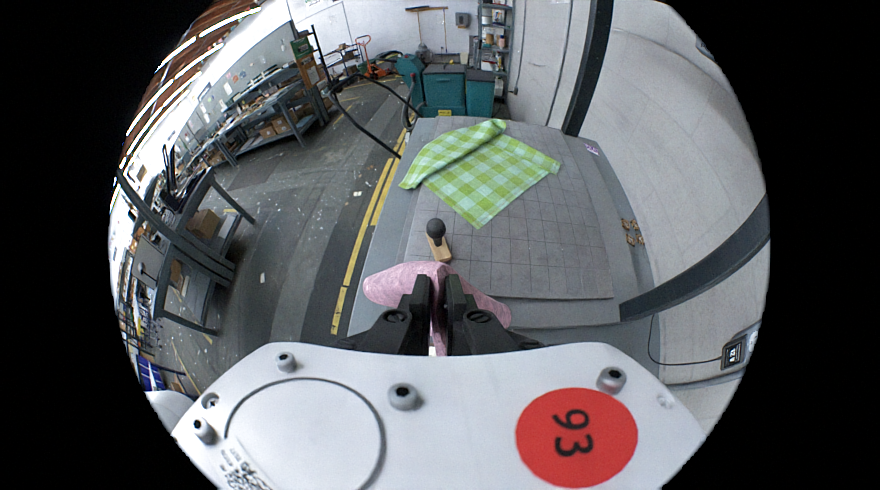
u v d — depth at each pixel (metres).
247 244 1.596
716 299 0.105
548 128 0.563
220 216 1.553
